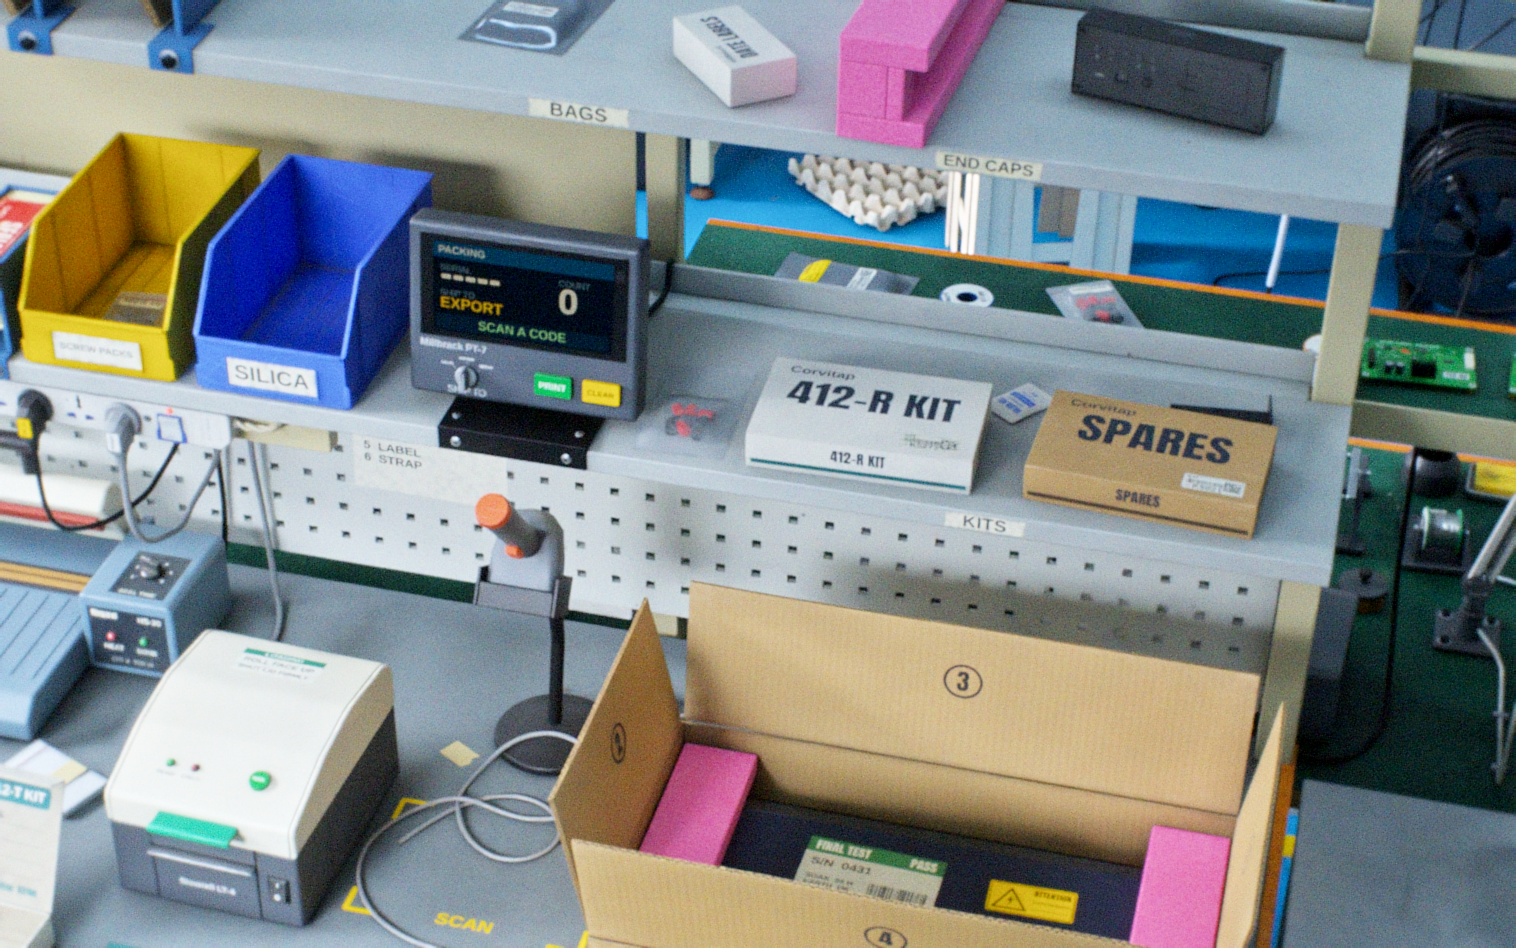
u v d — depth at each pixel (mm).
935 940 2186
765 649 2516
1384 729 2870
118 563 2796
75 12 2311
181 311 2464
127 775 2473
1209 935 2375
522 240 2338
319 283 2615
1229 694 2414
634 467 2379
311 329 2543
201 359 2441
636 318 2344
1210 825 2485
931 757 2525
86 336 2459
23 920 2475
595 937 2352
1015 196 4923
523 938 2492
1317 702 2813
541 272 2344
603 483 2765
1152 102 2175
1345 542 3134
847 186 5444
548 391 2392
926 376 2423
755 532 2751
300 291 2602
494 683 2804
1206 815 2480
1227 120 2152
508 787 2668
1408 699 2913
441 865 2572
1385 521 3191
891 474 2335
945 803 2551
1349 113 2183
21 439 2789
